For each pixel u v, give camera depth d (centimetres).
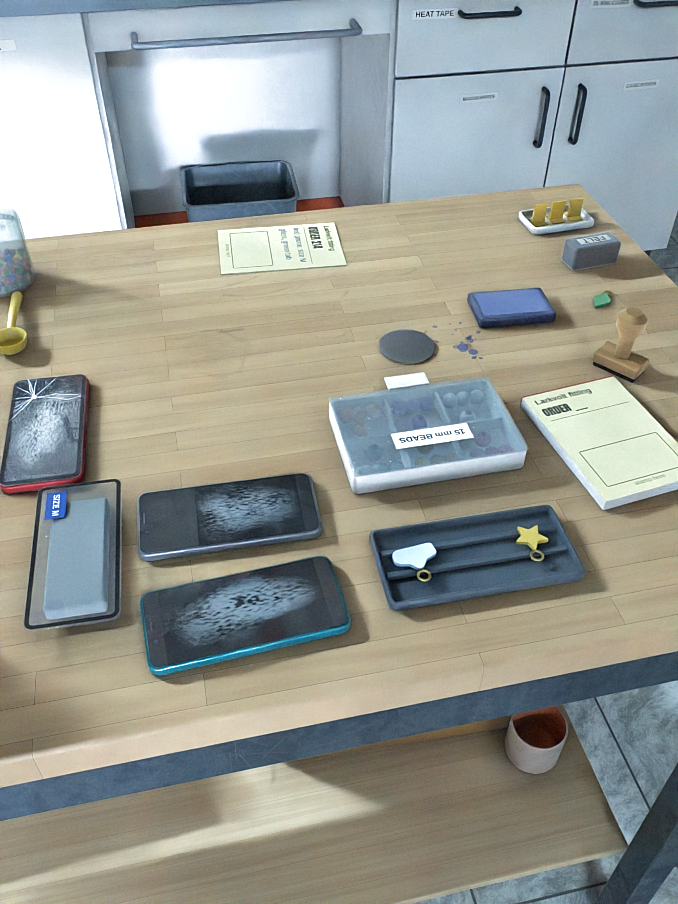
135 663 59.3
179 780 69.7
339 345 87.3
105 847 114.1
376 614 62.4
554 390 80.3
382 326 89.9
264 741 68.5
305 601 62.2
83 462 73.2
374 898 109.5
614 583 64.7
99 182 204.0
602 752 147.6
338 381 82.9
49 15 177.6
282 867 112.3
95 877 111.3
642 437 75.4
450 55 201.9
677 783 98.7
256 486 70.9
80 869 112.0
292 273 97.7
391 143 214.5
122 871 111.8
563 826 116.5
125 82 242.7
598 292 95.0
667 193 242.3
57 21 178.7
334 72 253.8
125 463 74.2
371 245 102.5
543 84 211.9
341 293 94.6
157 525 67.6
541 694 73.6
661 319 91.1
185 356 85.8
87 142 197.0
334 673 58.8
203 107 252.3
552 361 85.5
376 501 70.9
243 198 245.7
